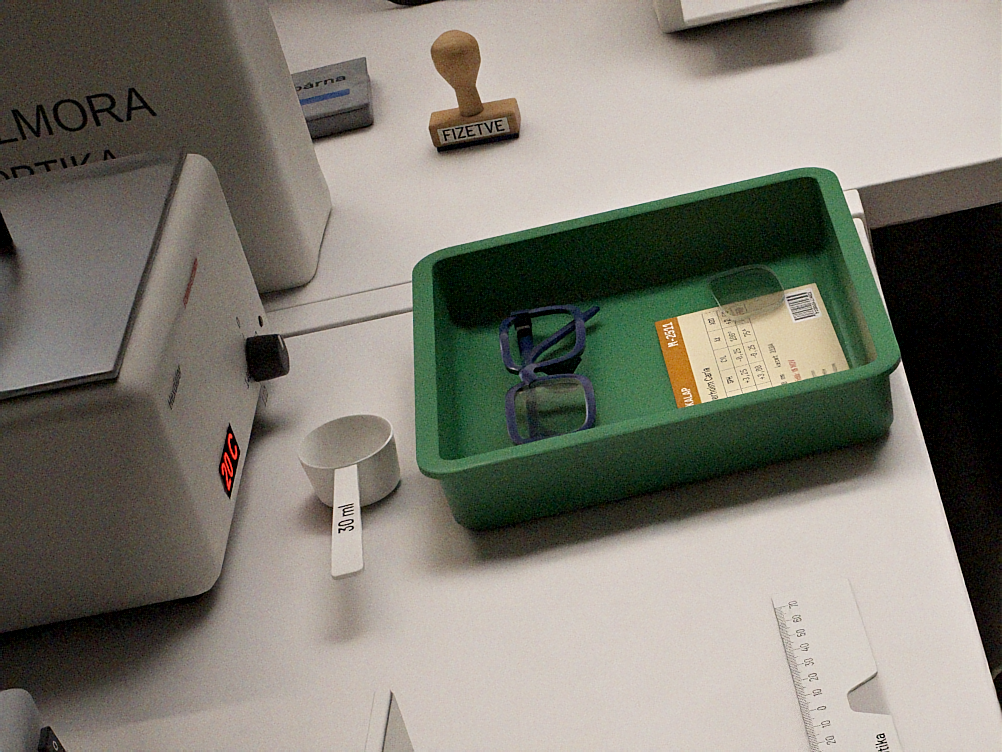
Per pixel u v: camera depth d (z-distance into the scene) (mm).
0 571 1033
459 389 1165
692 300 1204
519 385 1133
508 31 1536
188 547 1037
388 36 1562
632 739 938
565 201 1326
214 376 1103
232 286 1165
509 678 983
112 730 999
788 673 955
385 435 1119
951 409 1764
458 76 1377
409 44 1546
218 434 1091
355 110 1444
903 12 1458
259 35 1277
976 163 1284
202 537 1041
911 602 979
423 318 1157
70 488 1014
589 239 1214
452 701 976
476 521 1065
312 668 1011
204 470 1058
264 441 1169
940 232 1878
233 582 1074
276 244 1280
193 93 1231
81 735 999
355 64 1492
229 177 1258
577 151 1375
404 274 1287
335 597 1051
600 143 1379
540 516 1071
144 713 1005
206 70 1224
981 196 1295
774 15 1487
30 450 1002
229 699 1003
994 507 1659
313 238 1310
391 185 1380
